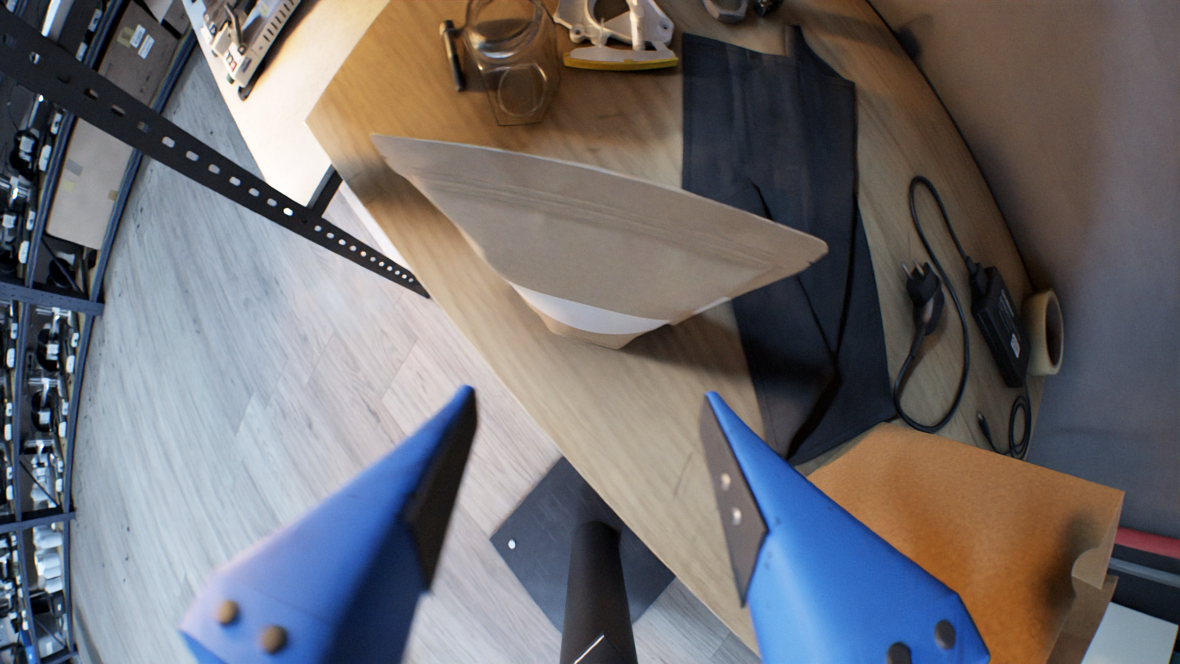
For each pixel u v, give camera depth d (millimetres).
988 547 129
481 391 1097
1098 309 224
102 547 1068
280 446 1095
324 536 58
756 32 366
